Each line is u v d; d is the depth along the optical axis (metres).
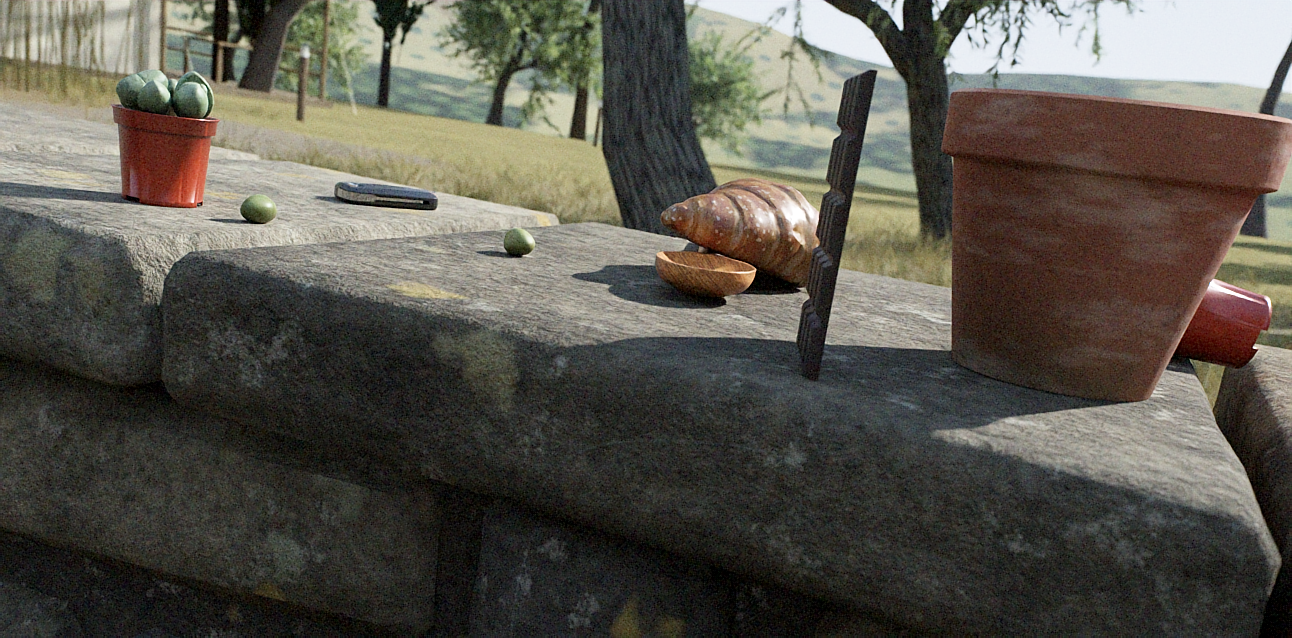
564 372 0.435
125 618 0.618
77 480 0.586
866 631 0.425
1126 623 0.360
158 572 0.593
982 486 0.376
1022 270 0.469
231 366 0.502
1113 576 0.360
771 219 0.635
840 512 0.395
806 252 0.649
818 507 0.398
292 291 0.485
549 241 0.741
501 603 0.483
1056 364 0.473
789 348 0.493
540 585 0.476
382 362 0.470
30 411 0.593
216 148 1.032
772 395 0.407
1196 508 0.352
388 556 0.521
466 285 0.532
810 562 0.401
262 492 0.544
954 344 0.516
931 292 0.759
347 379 0.479
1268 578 0.350
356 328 0.473
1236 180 0.439
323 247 0.580
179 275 0.504
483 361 0.449
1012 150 0.455
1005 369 0.485
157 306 0.535
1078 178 0.446
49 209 0.568
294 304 0.485
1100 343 0.466
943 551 0.383
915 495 0.384
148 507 0.568
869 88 0.411
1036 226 0.460
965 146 0.478
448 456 0.462
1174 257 0.453
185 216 0.613
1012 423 0.413
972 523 0.378
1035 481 0.370
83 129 1.014
